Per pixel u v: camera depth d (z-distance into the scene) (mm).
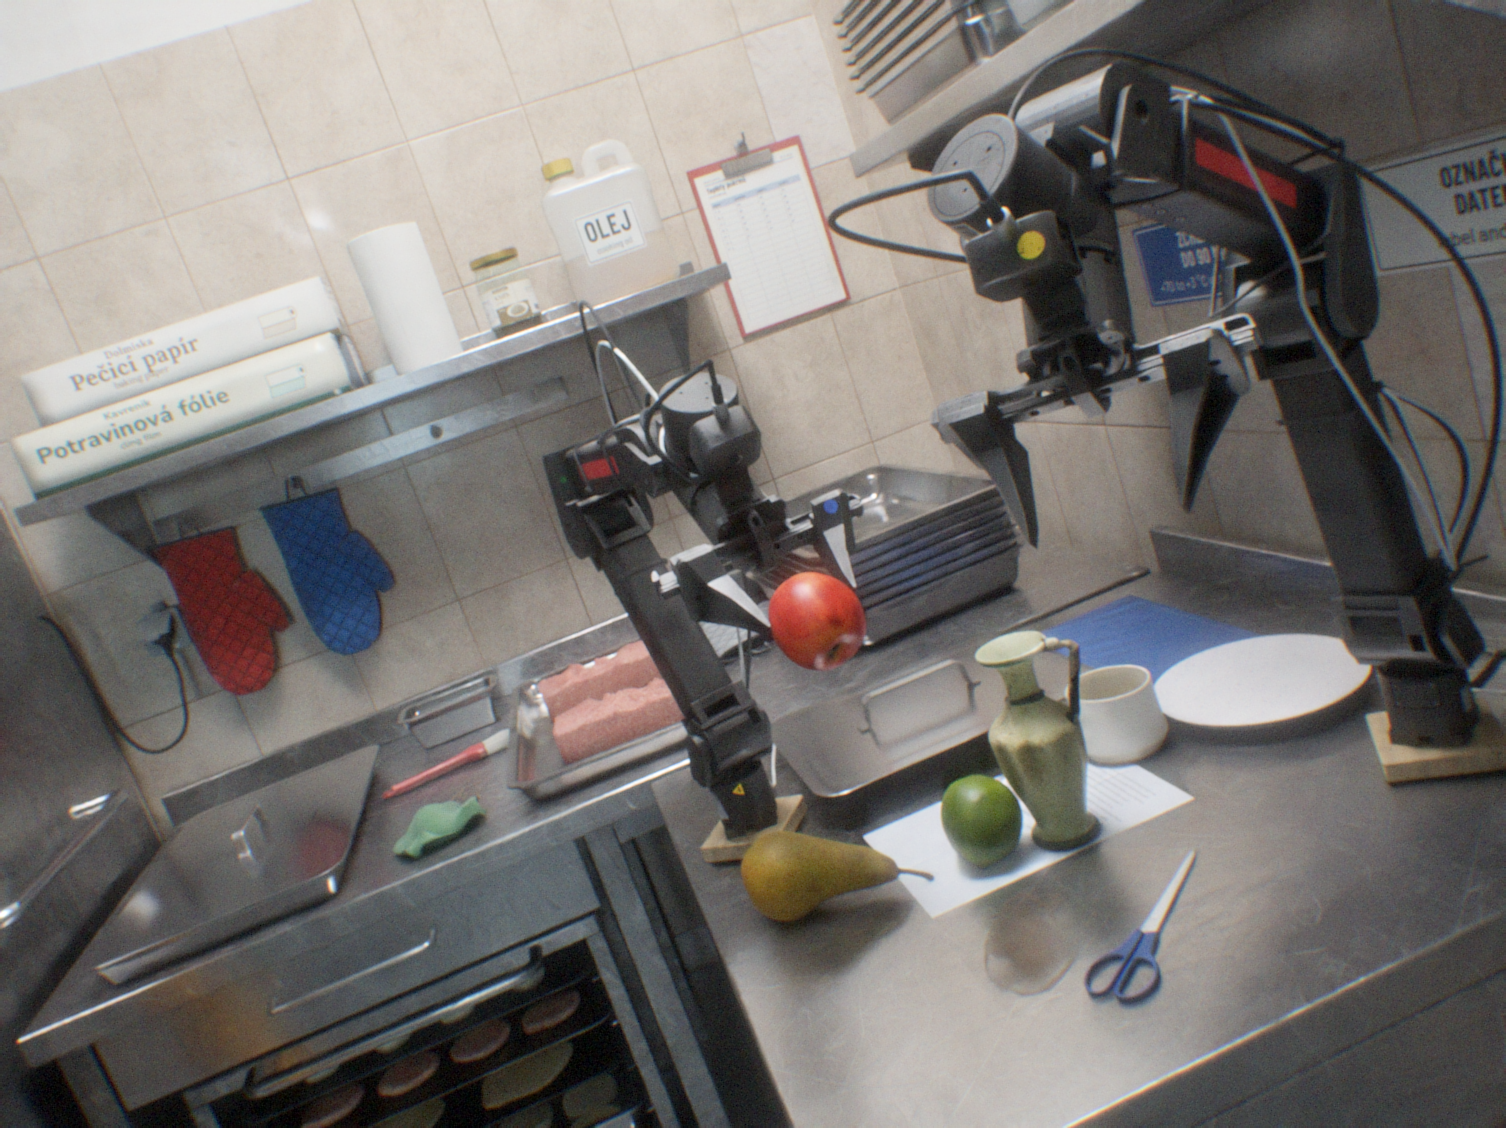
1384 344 1076
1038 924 867
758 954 961
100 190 1882
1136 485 1609
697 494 880
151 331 1798
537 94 2008
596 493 1123
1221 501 1425
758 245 2113
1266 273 805
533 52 1998
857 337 2183
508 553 2094
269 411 1743
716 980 2173
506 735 1767
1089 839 948
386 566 2051
